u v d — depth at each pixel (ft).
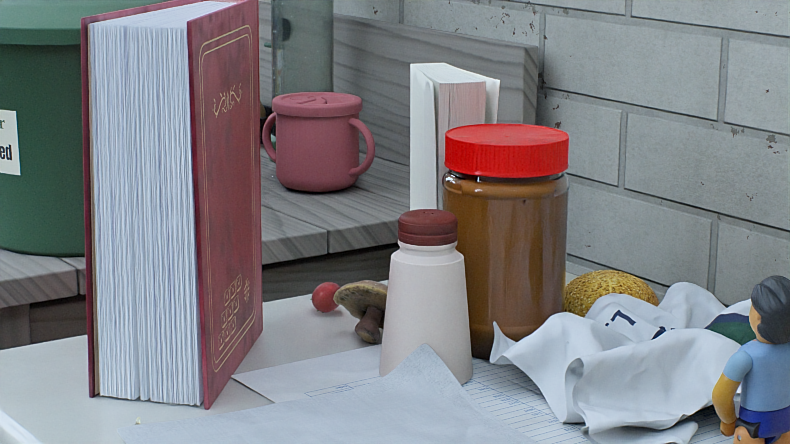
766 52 3.794
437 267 3.109
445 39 4.701
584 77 4.375
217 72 3.048
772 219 3.849
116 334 3.054
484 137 3.305
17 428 2.941
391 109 4.997
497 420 2.972
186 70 2.892
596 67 4.327
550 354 3.079
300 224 4.180
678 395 2.902
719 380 2.217
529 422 2.973
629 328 3.226
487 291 3.272
